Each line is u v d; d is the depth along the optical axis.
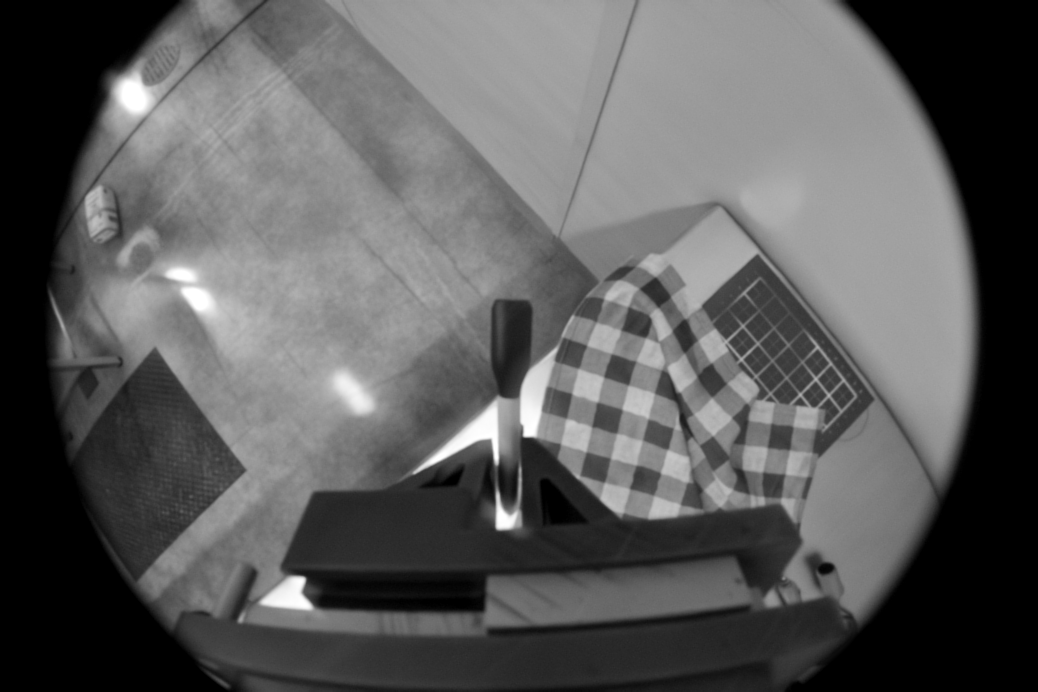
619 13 0.336
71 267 1.389
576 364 0.425
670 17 0.299
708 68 0.310
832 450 0.415
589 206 0.789
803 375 0.414
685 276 0.425
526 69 0.567
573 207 0.872
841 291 0.370
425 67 0.959
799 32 0.221
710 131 0.367
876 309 0.343
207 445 1.352
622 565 0.061
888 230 0.274
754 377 0.416
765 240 0.420
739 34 0.261
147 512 1.357
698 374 0.408
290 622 0.061
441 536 0.066
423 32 0.776
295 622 0.061
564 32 0.427
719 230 0.425
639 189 0.573
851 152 0.256
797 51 0.234
